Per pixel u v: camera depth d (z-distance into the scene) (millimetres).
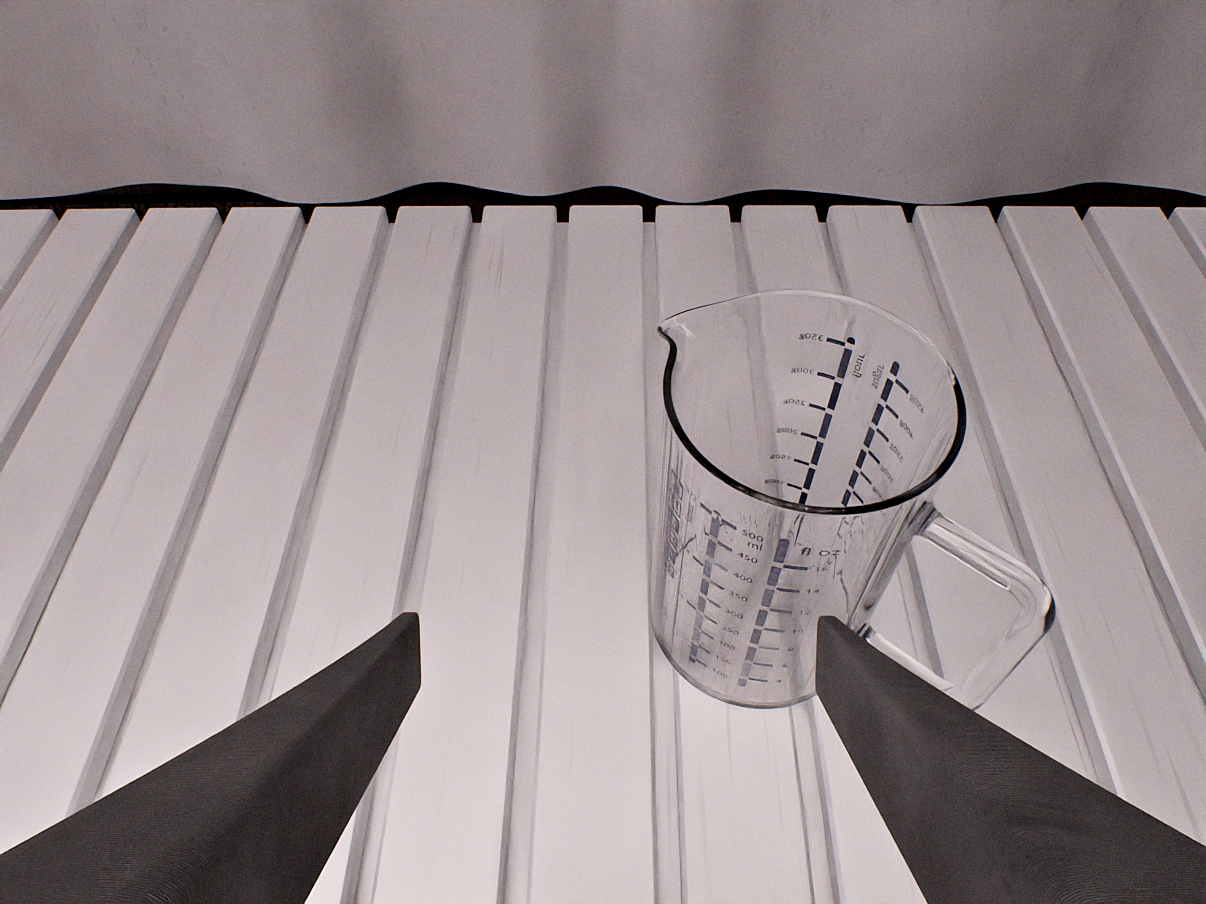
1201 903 73
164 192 609
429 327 433
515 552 350
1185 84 451
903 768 117
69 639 328
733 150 474
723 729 303
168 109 473
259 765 101
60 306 448
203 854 83
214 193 617
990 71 427
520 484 371
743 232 489
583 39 434
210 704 311
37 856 81
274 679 318
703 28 415
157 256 472
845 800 287
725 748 299
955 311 435
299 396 405
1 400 407
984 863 91
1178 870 79
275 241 478
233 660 322
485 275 457
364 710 133
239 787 96
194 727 306
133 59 451
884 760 125
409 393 405
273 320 440
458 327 450
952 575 340
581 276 455
